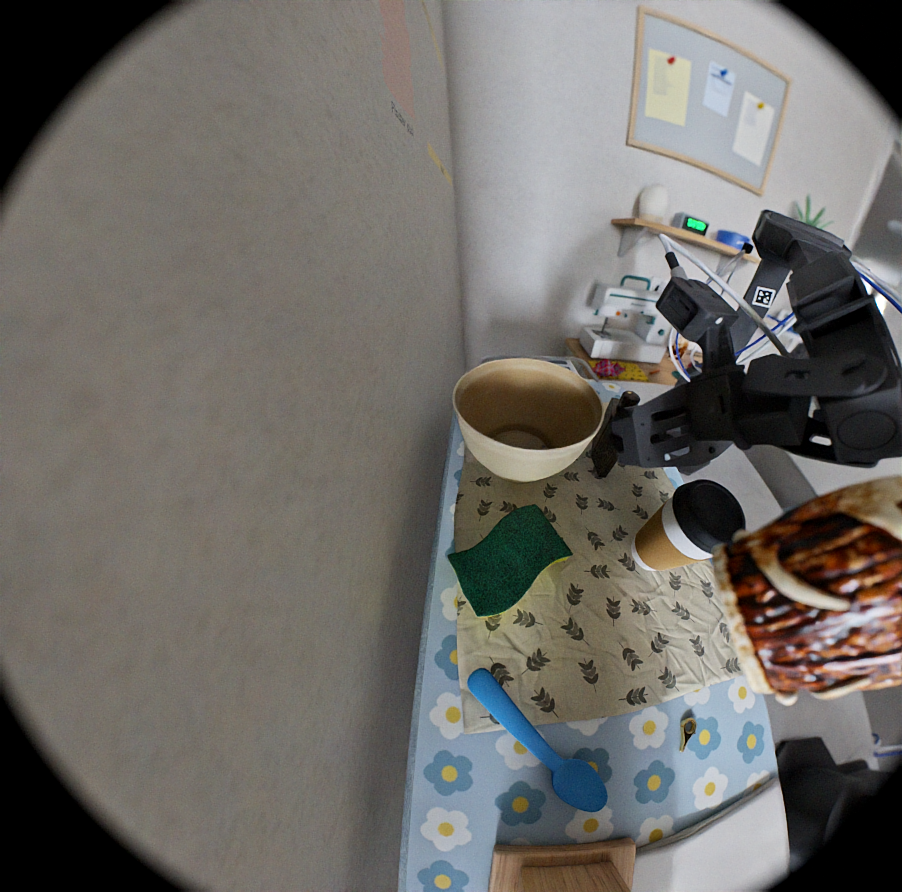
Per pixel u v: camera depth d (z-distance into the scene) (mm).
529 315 866
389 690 178
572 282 752
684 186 425
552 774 89
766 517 294
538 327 901
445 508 266
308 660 91
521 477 226
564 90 296
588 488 273
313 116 61
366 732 122
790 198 296
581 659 153
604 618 174
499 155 463
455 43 210
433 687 146
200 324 51
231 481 68
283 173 63
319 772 65
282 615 83
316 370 118
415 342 302
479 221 621
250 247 62
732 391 107
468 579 187
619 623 169
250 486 77
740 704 91
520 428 336
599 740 106
